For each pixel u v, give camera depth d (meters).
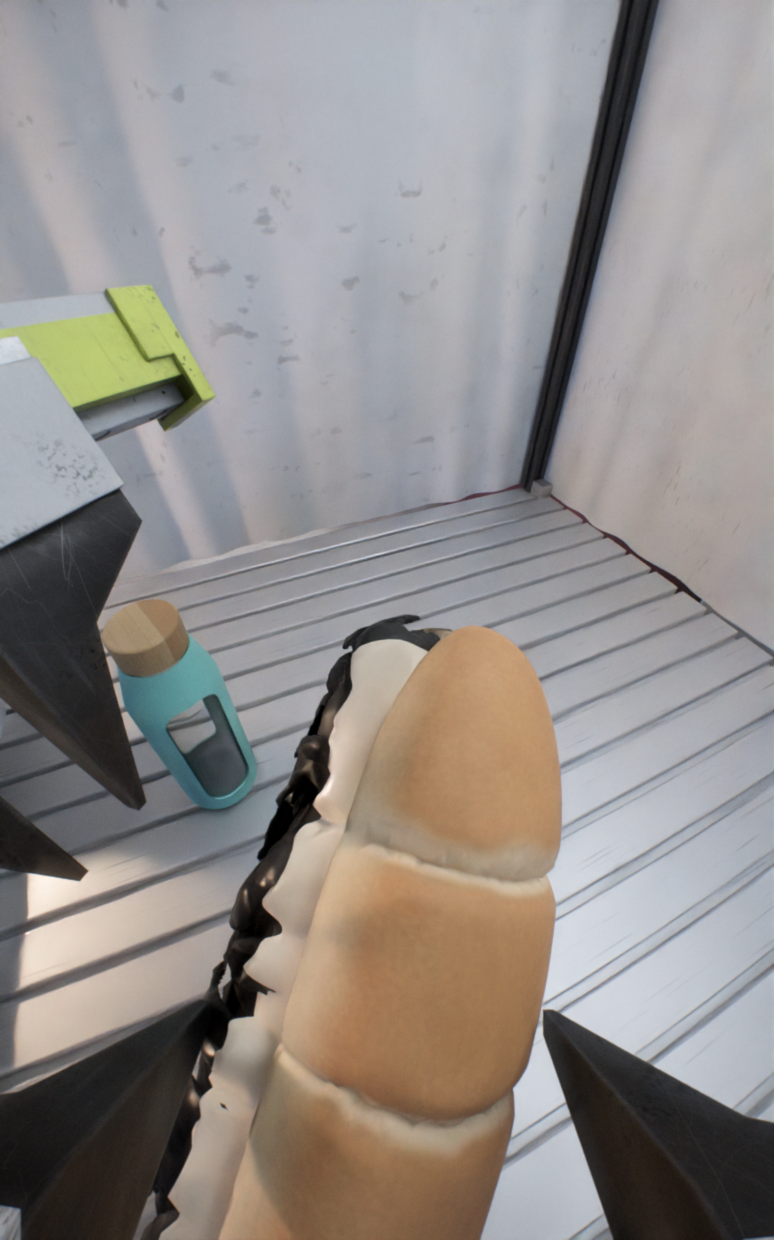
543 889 0.093
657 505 0.640
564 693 0.506
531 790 0.092
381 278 0.548
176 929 0.345
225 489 0.665
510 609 0.611
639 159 0.506
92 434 0.099
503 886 0.085
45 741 0.476
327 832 0.104
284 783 0.437
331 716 0.113
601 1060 0.074
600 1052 0.076
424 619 0.602
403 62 0.419
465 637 0.108
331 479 0.716
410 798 0.087
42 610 0.076
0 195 0.376
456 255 0.558
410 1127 0.072
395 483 0.764
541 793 0.094
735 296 0.467
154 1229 0.085
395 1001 0.074
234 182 0.437
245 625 0.603
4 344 0.074
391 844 0.086
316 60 0.391
